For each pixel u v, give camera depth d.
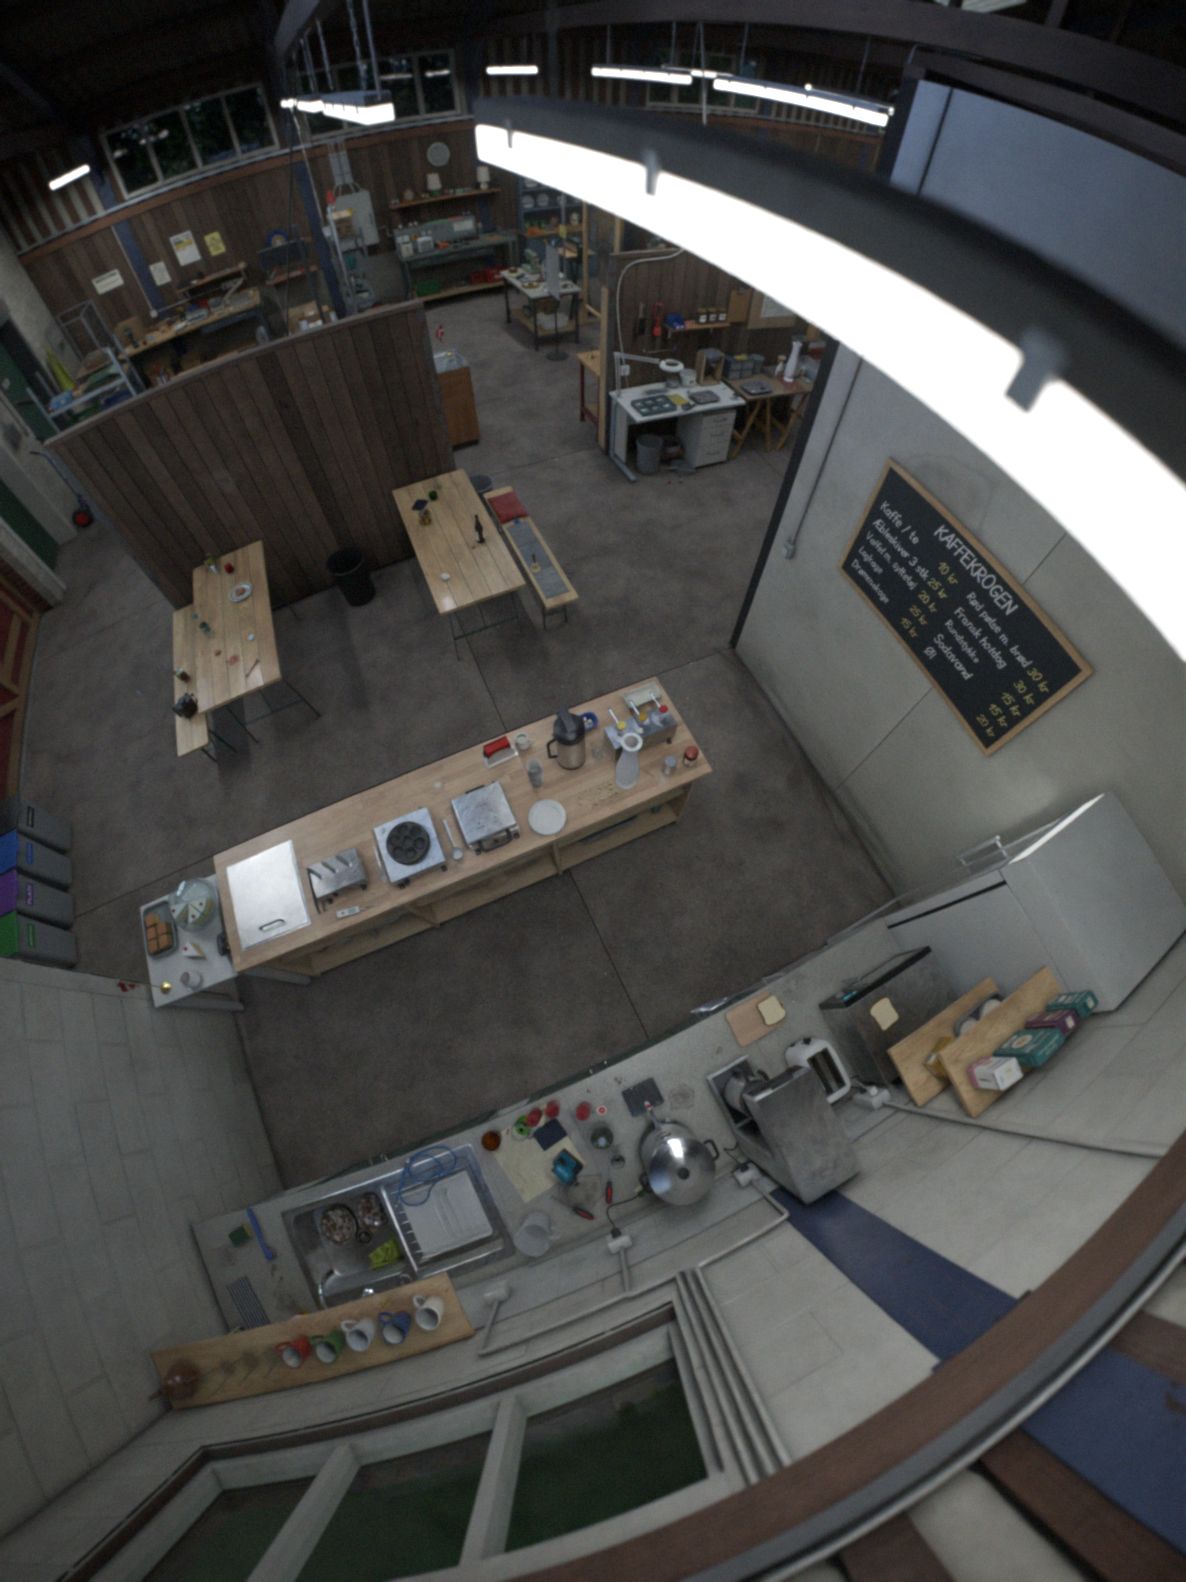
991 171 1.094
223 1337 1.276
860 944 2.423
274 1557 0.542
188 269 5.304
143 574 4.618
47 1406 0.780
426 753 3.808
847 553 2.647
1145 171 0.743
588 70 4.977
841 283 0.271
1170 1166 0.664
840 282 0.271
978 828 2.530
